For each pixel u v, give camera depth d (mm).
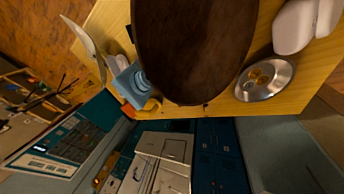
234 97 274
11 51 2489
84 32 265
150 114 349
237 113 310
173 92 270
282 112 260
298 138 300
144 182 1988
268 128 453
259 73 210
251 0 111
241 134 957
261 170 579
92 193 1998
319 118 284
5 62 2703
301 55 179
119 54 295
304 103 230
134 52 285
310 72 191
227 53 170
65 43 1660
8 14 1665
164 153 1426
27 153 1278
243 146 926
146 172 2057
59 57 1995
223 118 1388
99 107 1967
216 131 1305
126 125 2782
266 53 190
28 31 1777
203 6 158
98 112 1945
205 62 217
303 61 184
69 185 1729
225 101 293
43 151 1371
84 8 1152
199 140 1332
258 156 599
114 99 2305
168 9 173
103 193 1602
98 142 1916
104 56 314
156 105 361
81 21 1278
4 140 2611
